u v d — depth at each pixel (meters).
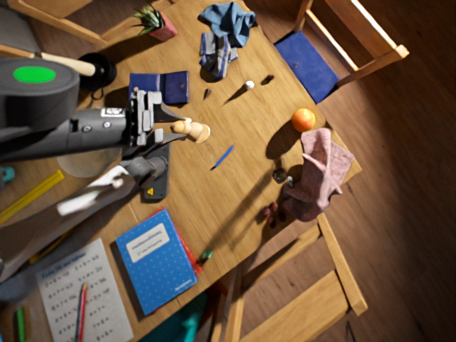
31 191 0.580
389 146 1.324
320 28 0.760
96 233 0.563
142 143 0.237
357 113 1.363
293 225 1.239
